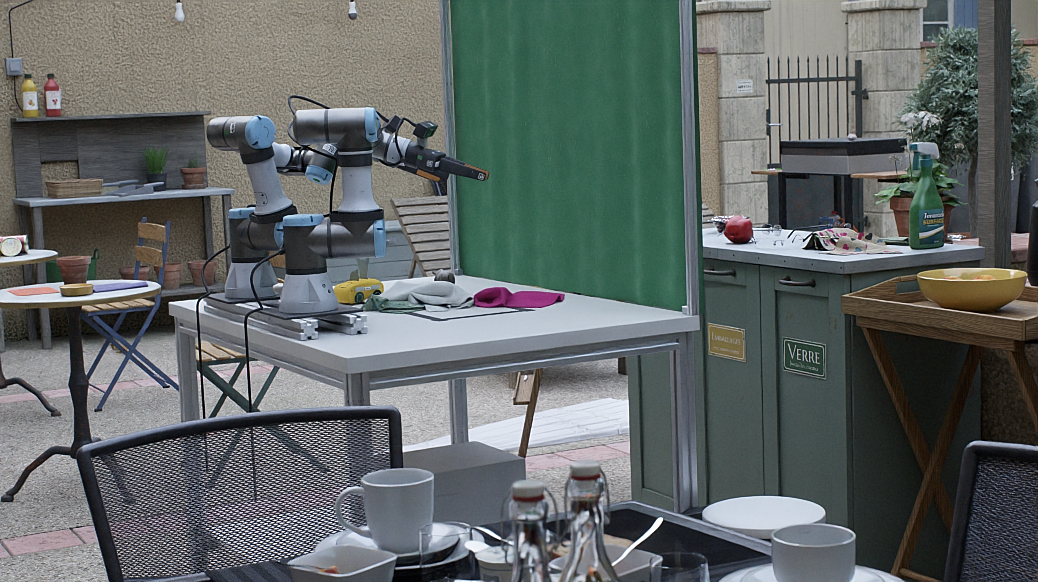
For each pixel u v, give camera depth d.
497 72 4.194
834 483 3.955
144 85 9.746
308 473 2.567
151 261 7.421
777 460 4.157
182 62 9.837
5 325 9.481
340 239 3.411
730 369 4.322
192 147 9.879
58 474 5.916
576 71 3.848
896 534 3.997
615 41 3.685
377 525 1.976
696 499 3.525
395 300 3.815
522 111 4.094
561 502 5.213
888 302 3.667
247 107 10.053
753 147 11.838
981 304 3.634
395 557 1.828
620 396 7.009
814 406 4.011
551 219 4.015
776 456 4.159
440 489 3.657
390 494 1.960
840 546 1.719
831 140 9.734
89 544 4.932
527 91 4.071
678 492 3.529
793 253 4.054
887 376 3.817
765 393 4.177
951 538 2.158
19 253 7.029
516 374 7.253
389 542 1.976
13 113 9.397
